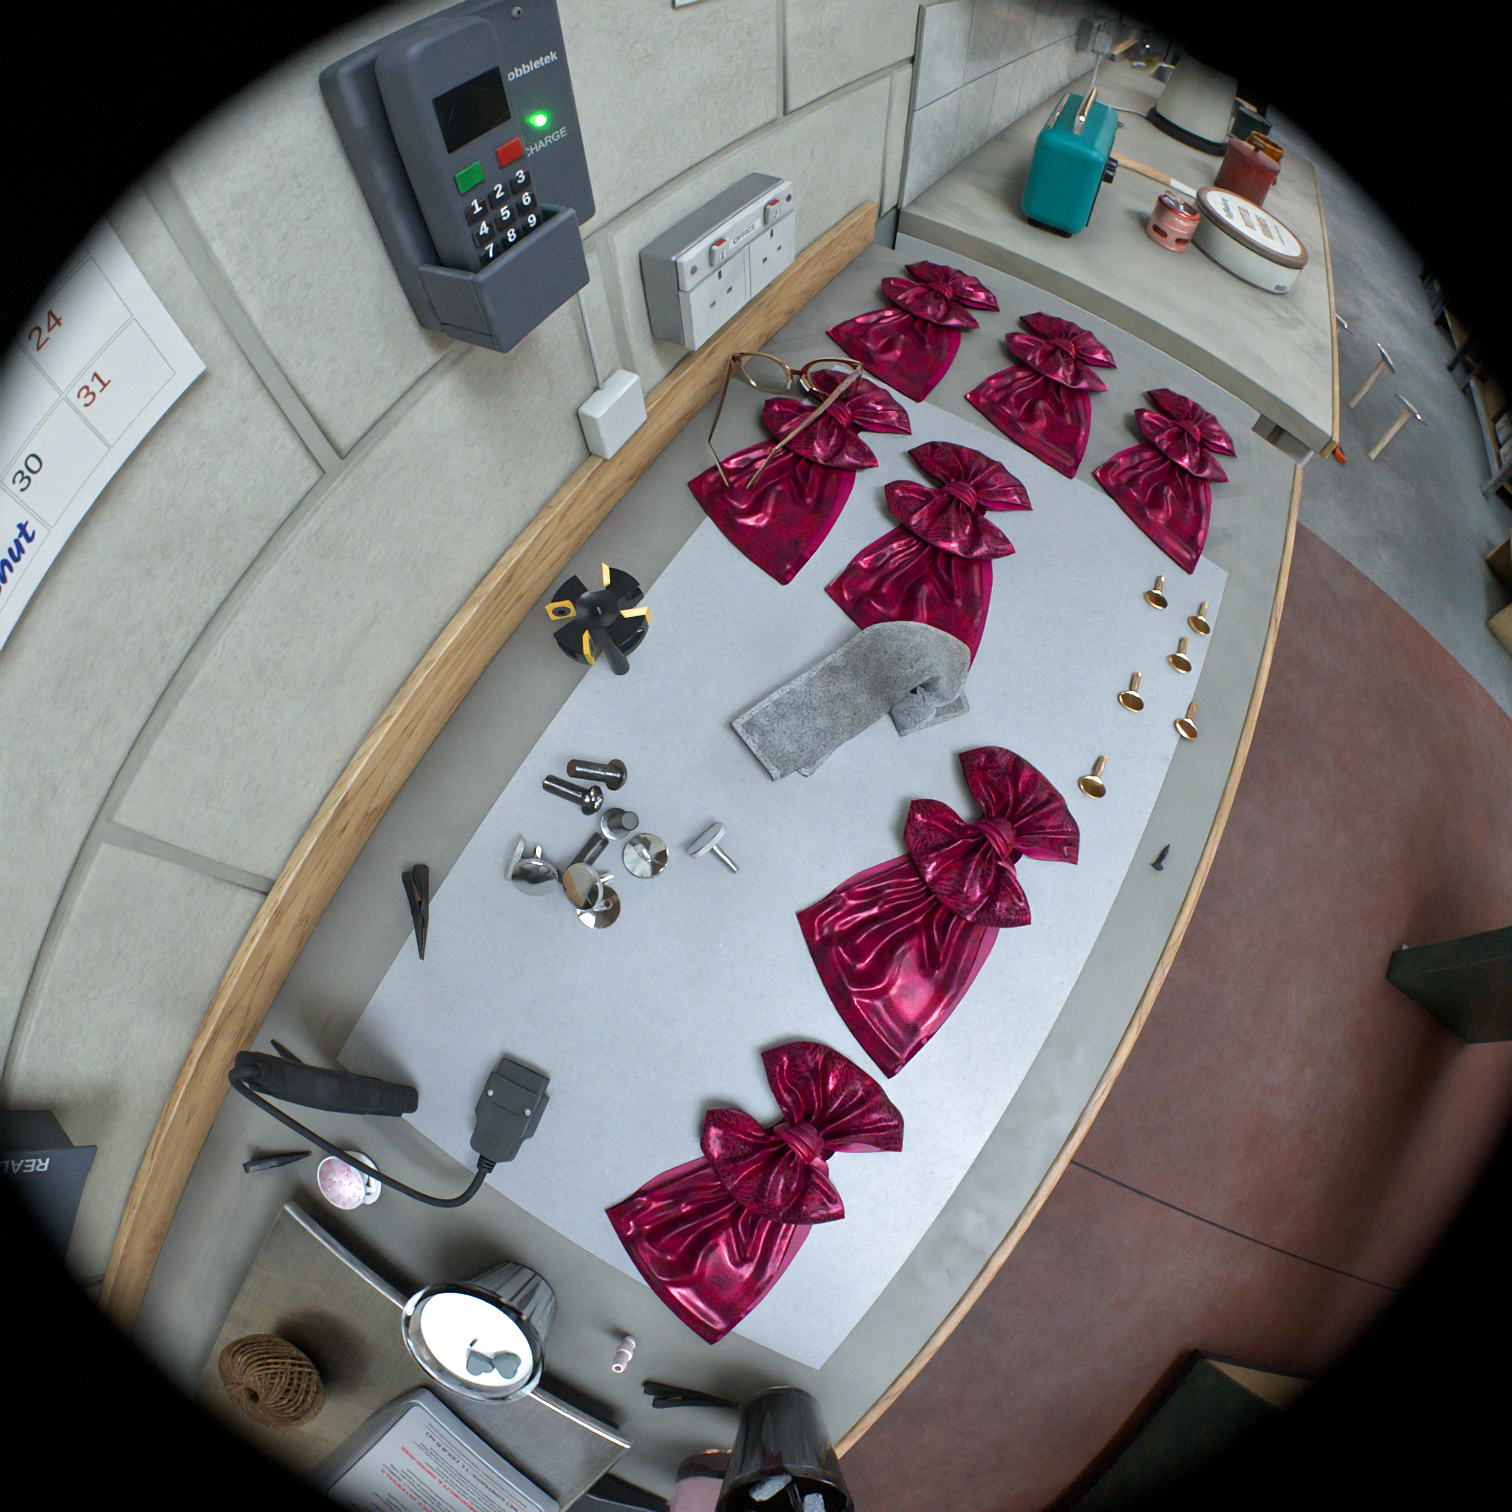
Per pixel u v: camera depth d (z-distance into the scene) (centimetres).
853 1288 40.4
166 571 25.9
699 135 38.1
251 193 17.8
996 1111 43.8
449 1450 29.2
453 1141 43.9
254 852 41.0
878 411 58.3
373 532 38.0
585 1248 41.6
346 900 49.1
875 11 39.6
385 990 47.0
